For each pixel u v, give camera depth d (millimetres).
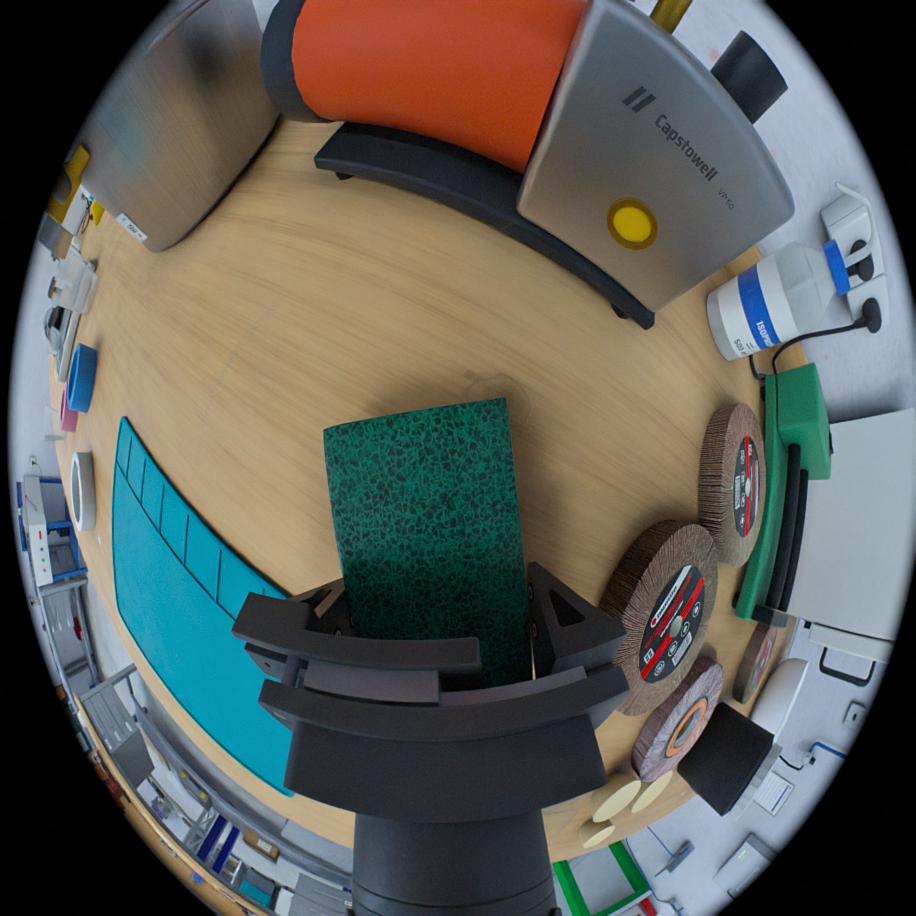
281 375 141
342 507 97
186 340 129
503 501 105
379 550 97
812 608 123
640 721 155
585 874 656
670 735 135
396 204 158
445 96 80
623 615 130
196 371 130
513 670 100
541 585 108
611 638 80
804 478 154
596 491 161
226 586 122
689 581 138
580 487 159
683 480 173
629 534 162
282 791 103
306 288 146
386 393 149
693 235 82
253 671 118
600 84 52
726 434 153
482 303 160
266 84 63
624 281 136
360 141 134
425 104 87
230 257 138
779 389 169
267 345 140
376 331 150
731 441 154
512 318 161
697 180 59
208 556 121
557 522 156
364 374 148
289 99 79
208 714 100
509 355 159
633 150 69
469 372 155
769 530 159
